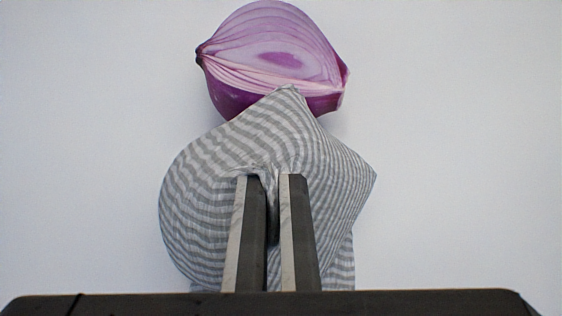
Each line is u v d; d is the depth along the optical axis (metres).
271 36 0.221
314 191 0.161
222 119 0.261
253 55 0.226
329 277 0.226
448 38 0.283
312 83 0.222
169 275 0.235
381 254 0.243
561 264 0.245
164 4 0.281
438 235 0.247
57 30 0.272
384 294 0.076
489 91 0.273
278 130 0.155
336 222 0.190
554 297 0.240
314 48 0.219
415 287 0.238
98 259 0.235
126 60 0.269
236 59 0.227
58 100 0.259
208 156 0.170
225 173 0.142
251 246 0.104
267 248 0.136
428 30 0.284
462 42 0.282
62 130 0.254
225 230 0.148
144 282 0.233
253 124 0.168
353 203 0.199
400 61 0.277
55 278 0.232
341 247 0.230
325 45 0.218
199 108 0.262
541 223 0.251
